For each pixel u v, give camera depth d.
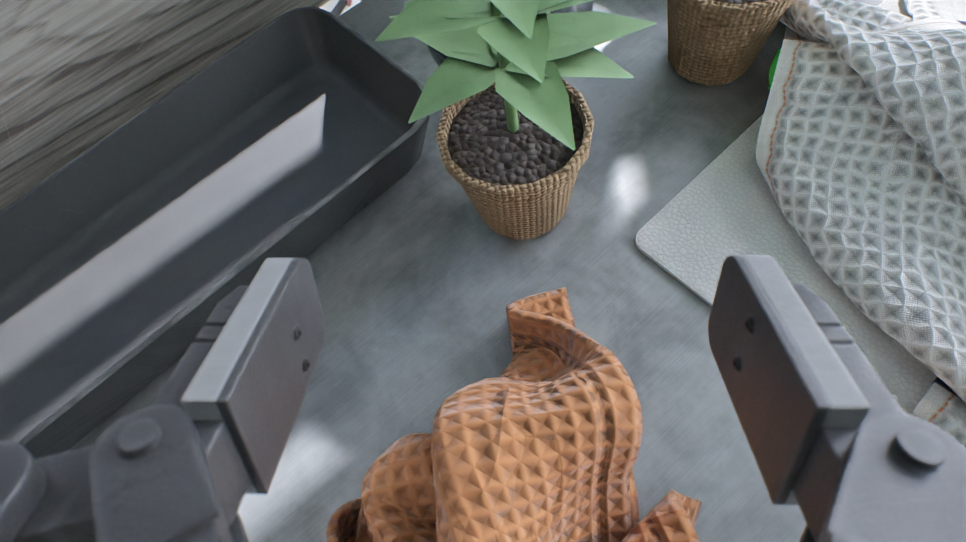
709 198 0.247
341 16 0.340
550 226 0.246
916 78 0.205
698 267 0.234
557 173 0.202
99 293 0.270
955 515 0.059
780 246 0.233
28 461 0.069
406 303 0.248
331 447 0.224
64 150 0.301
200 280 0.265
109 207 0.287
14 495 0.066
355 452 0.222
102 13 0.271
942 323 0.193
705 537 0.192
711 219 0.243
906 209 0.213
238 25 0.319
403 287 0.251
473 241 0.257
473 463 0.156
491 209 0.226
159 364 0.236
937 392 0.192
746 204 0.243
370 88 0.295
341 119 0.298
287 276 0.101
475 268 0.251
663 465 0.204
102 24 0.274
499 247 0.254
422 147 0.270
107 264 0.277
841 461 0.070
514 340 0.220
